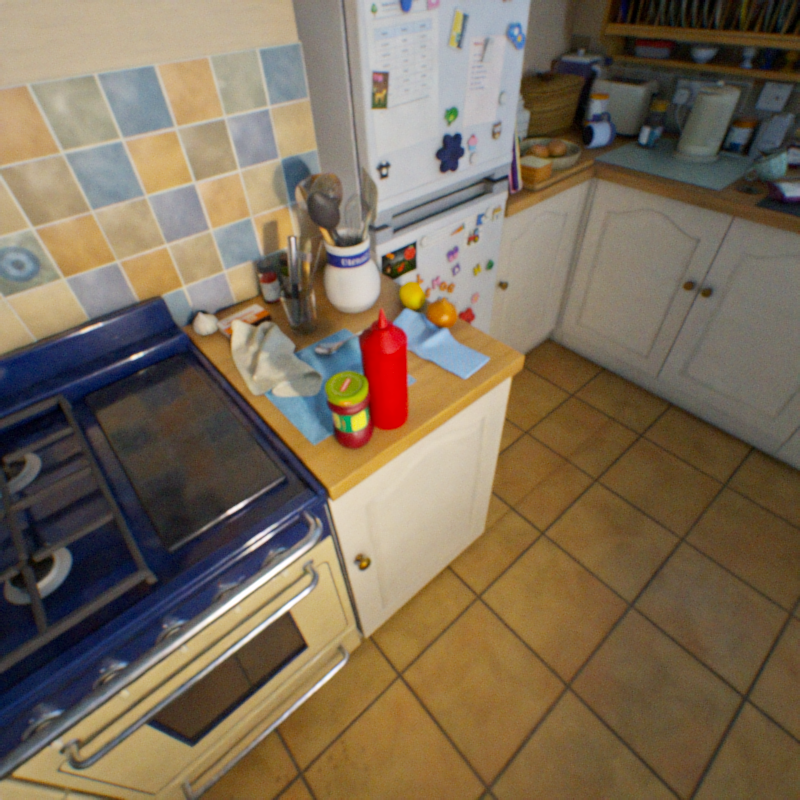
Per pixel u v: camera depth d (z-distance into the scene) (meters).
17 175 0.775
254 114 0.969
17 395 0.905
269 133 1.009
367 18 0.920
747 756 1.197
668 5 1.706
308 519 0.733
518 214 1.633
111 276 0.949
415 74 1.055
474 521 1.417
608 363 2.263
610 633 1.421
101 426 0.880
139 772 0.862
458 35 1.074
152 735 0.825
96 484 0.801
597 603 1.485
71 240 0.872
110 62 0.785
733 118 1.855
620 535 1.650
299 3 1.017
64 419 0.918
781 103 1.706
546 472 1.857
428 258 1.410
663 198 1.670
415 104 1.096
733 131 1.786
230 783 1.195
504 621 1.457
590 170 1.759
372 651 1.407
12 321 0.877
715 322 1.742
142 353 0.993
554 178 1.662
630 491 1.779
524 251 1.784
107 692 0.569
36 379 0.928
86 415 0.924
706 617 1.443
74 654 0.591
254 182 1.043
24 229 0.819
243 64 0.909
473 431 1.067
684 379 1.948
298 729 1.273
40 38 0.717
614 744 1.224
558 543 1.637
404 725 1.270
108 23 0.758
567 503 1.752
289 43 0.945
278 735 1.266
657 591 1.505
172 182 0.935
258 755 1.234
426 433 0.875
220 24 0.858
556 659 1.374
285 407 0.895
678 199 1.617
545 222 1.776
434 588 1.538
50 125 0.771
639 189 1.699
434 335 1.004
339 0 0.927
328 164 1.232
